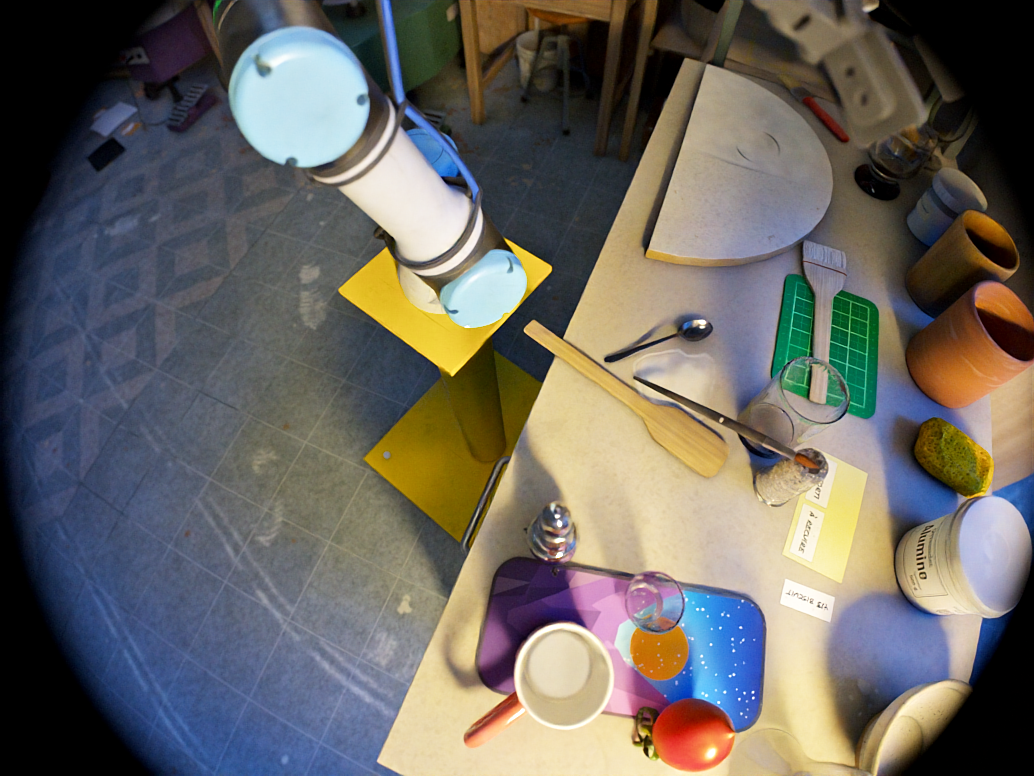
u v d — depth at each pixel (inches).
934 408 20.16
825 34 5.89
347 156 11.10
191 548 47.64
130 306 61.69
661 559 17.61
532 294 61.53
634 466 19.17
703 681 15.64
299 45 8.23
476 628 16.63
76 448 52.44
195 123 80.10
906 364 21.17
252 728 40.34
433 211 14.31
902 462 19.08
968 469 17.46
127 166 75.77
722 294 22.85
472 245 15.79
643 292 22.91
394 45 10.89
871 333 21.80
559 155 73.17
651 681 15.69
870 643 16.04
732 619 16.51
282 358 57.65
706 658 15.97
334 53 8.68
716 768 14.51
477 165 72.26
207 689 41.67
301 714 41.10
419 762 14.73
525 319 59.86
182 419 54.15
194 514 49.24
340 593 46.00
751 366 21.13
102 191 73.20
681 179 25.48
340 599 45.75
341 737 40.34
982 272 18.77
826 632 16.30
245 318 60.34
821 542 17.72
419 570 47.01
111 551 47.19
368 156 11.40
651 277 23.30
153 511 49.29
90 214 70.74
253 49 8.23
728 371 21.02
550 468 19.15
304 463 51.84
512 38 82.40
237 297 61.86
